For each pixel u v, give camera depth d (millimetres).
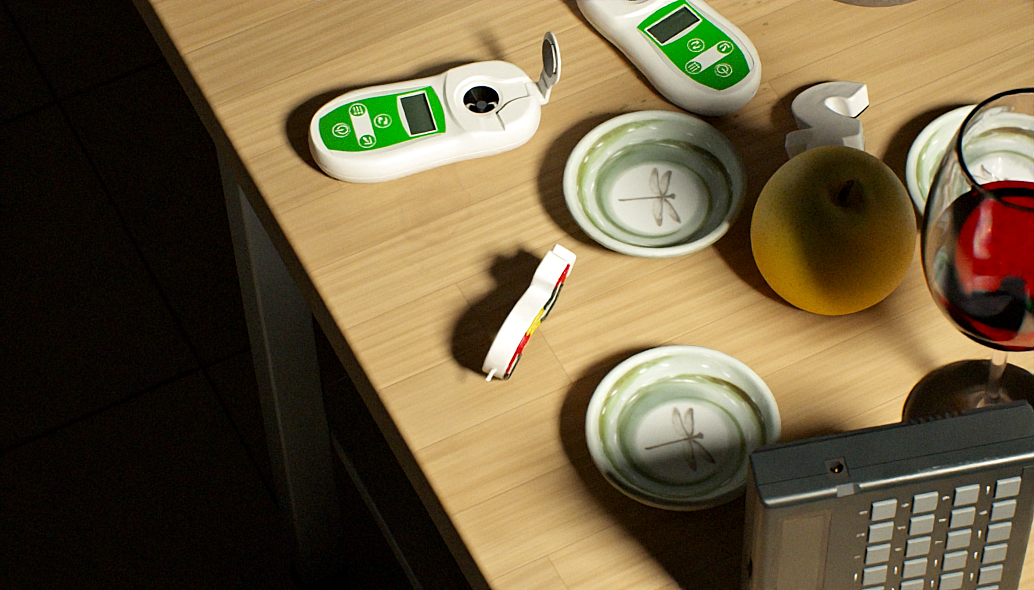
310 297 1596
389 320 1559
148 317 2621
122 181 2710
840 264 1501
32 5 2835
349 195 1607
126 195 2700
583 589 1462
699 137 1601
